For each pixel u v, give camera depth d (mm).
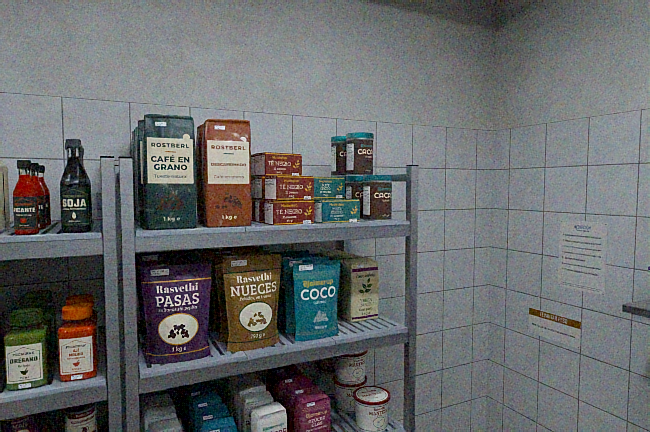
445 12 2121
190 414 1419
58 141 1447
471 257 2288
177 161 1165
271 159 1366
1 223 1149
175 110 1603
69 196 1059
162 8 1564
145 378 1139
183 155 1170
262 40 1731
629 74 1705
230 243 1217
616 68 1747
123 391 1540
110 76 1504
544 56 2027
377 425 1513
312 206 1351
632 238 1712
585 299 1887
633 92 1694
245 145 1240
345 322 1563
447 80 2151
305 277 1371
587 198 1866
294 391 1472
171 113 1597
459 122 2200
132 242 1103
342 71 1894
